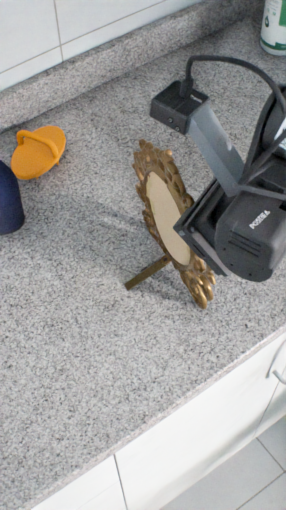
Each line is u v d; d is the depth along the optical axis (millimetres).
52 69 999
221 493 1547
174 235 778
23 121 1025
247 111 1035
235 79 1080
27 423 745
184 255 776
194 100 577
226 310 828
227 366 784
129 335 810
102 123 1024
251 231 500
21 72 978
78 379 777
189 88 572
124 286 851
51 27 949
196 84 1074
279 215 510
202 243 618
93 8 972
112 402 759
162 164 701
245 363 913
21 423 745
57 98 1035
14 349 801
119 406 756
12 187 833
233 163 591
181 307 831
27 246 890
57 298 842
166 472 1140
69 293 846
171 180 694
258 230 501
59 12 937
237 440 1367
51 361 791
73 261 874
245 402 1117
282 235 502
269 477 1567
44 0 903
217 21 1139
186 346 800
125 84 1076
